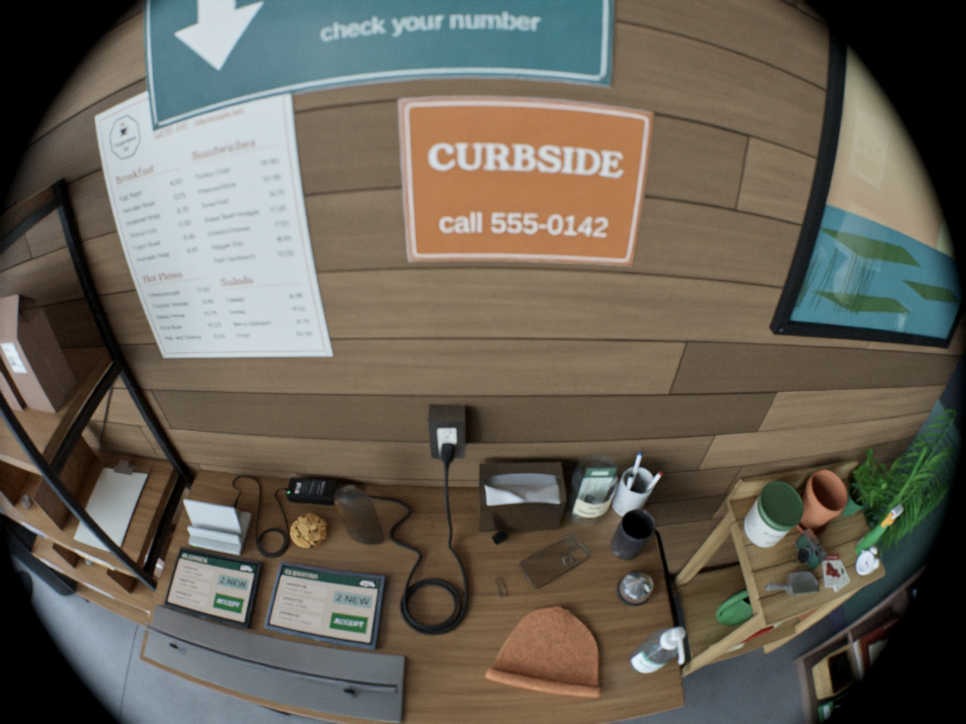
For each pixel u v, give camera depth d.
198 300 0.745
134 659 1.252
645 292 0.741
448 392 0.891
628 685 0.690
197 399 0.917
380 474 1.066
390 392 0.893
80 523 0.860
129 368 0.854
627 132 0.563
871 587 1.155
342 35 0.469
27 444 0.490
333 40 0.473
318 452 1.019
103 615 1.372
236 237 0.669
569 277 0.727
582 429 0.960
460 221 0.666
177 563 0.851
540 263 0.712
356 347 0.822
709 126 0.542
